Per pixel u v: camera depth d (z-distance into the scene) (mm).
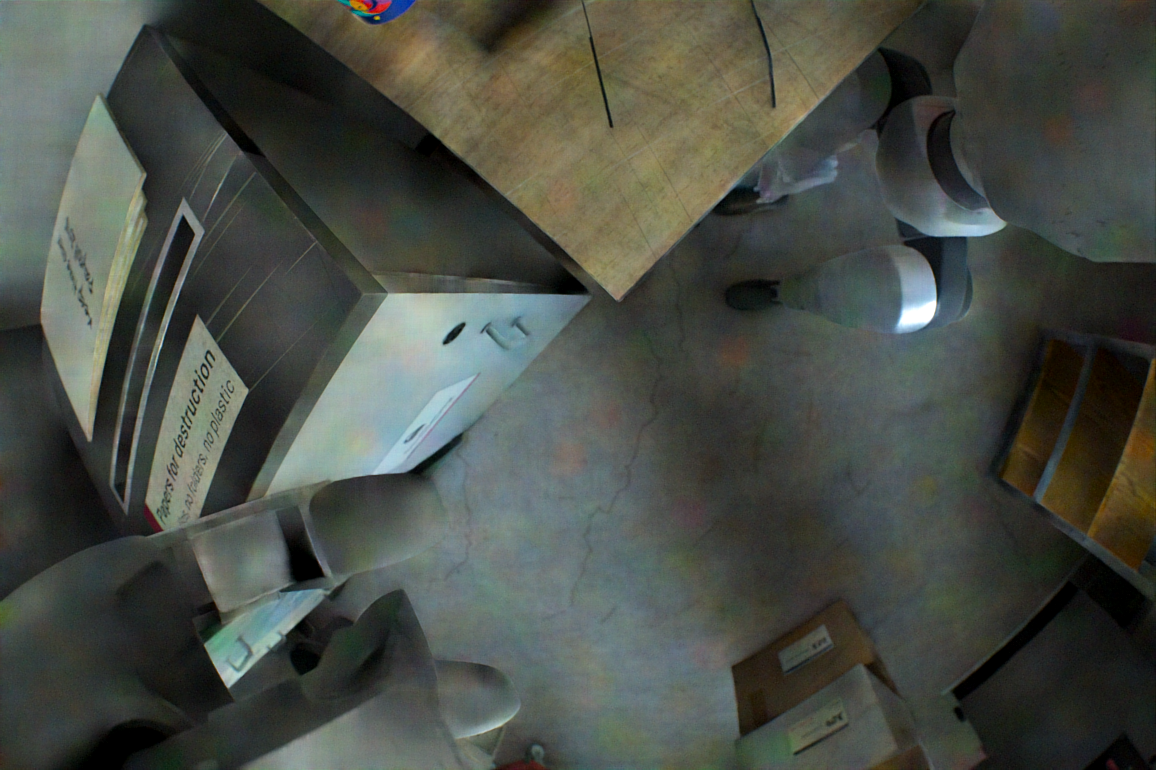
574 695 1395
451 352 452
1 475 240
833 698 845
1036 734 636
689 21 290
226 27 378
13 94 149
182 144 214
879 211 921
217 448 254
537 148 339
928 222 299
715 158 316
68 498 326
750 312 1043
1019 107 136
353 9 296
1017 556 995
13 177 219
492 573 1331
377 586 1445
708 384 1098
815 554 1133
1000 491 978
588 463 1197
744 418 1098
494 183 351
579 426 1180
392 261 277
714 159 316
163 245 233
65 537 296
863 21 256
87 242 236
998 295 881
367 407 361
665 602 1246
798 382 1054
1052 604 937
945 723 1168
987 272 877
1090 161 99
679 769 1415
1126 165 75
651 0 291
